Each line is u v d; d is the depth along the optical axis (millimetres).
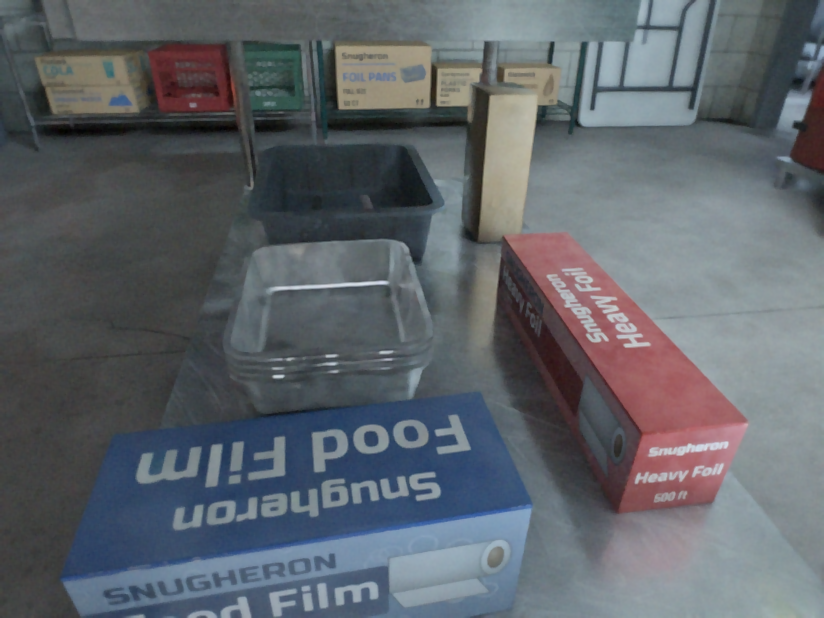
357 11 495
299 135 3036
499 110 1070
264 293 906
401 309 867
